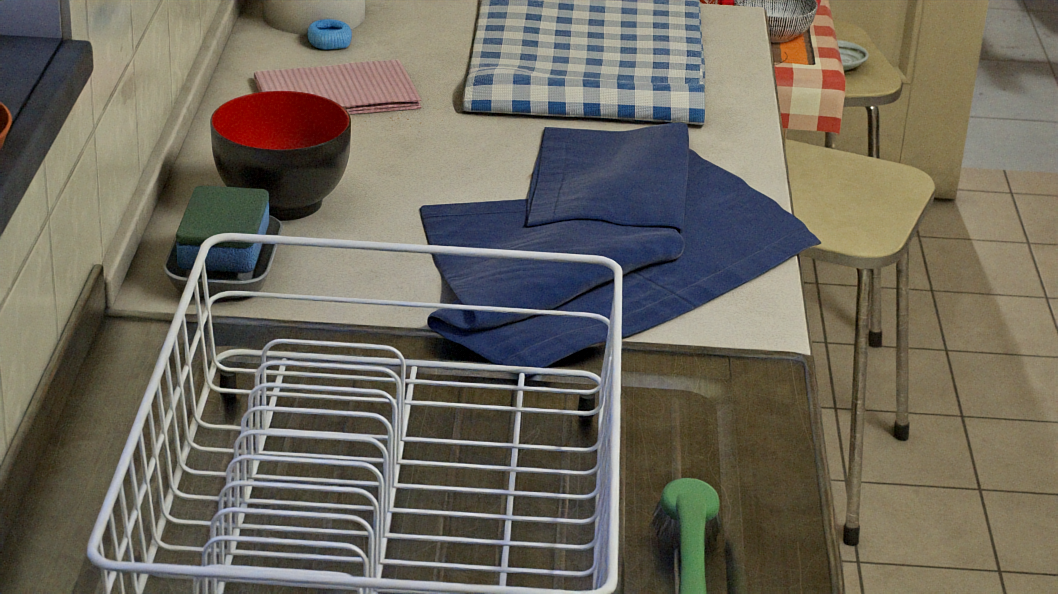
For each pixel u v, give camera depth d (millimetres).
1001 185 4037
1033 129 4265
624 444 1609
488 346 1700
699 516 1465
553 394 1668
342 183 1955
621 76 2181
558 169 1989
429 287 1795
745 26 2328
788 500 1547
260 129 1938
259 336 1713
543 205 1909
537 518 1481
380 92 2105
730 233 1894
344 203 1921
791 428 1630
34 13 1583
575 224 1864
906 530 3049
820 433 1618
